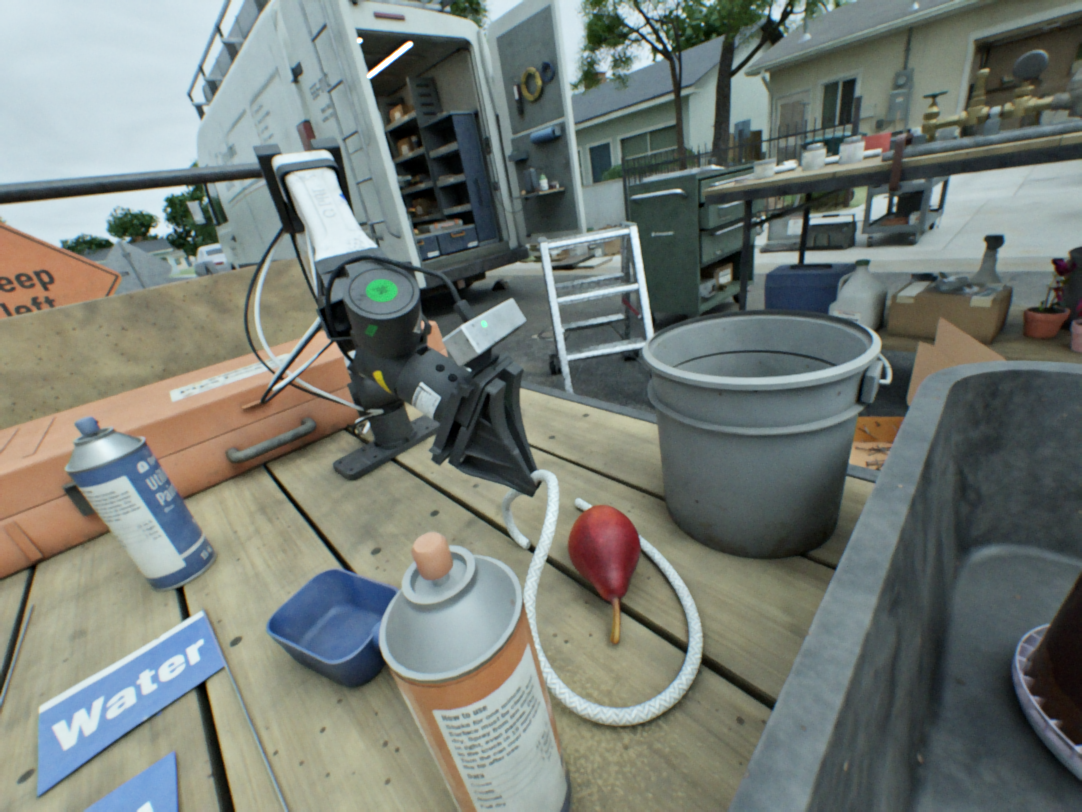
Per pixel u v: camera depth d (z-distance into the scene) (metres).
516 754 0.209
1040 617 0.315
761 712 0.297
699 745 0.286
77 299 3.069
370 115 2.761
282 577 0.498
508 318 0.381
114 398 0.812
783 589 0.375
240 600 0.477
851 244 4.148
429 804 0.282
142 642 0.446
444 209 5.050
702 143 13.442
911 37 8.714
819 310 1.912
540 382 2.517
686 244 2.584
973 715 0.270
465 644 0.182
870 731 0.186
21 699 0.409
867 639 0.182
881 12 9.270
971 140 1.214
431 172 4.949
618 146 14.635
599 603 0.396
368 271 0.355
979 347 1.105
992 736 0.260
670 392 0.388
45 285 2.965
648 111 13.504
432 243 4.446
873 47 9.138
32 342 0.846
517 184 4.569
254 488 0.696
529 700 0.209
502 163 4.644
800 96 10.300
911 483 0.253
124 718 0.369
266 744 0.334
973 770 0.248
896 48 8.915
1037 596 0.328
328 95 2.881
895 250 3.767
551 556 0.457
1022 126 11.897
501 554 0.472
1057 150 1.073
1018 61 1.161
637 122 13.883
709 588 0.389
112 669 0.418
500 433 0.386
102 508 0.461
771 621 0.352
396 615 0.195
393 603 0.216
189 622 0.456
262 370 0.808
